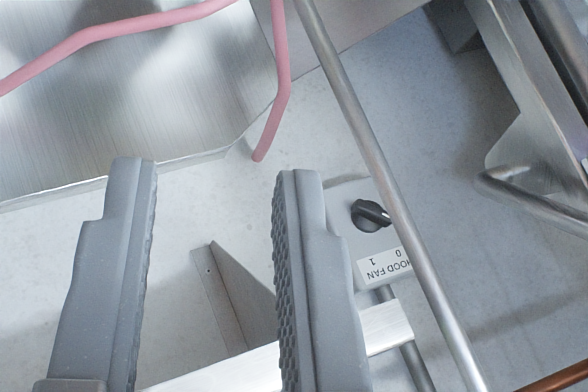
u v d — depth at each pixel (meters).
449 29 0.916
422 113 0.935
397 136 0.912
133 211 0.159
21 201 0.728
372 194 0.807
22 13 0.788
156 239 0.781
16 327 0.712
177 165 0.796
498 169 0.780
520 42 0.721
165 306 0.758
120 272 0.144
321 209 0.171
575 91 0.751
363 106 0.915
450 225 0.887
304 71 0.832
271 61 0.852
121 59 0.801
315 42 0.655
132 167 0.170
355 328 0.143
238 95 0.824
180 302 0.764
